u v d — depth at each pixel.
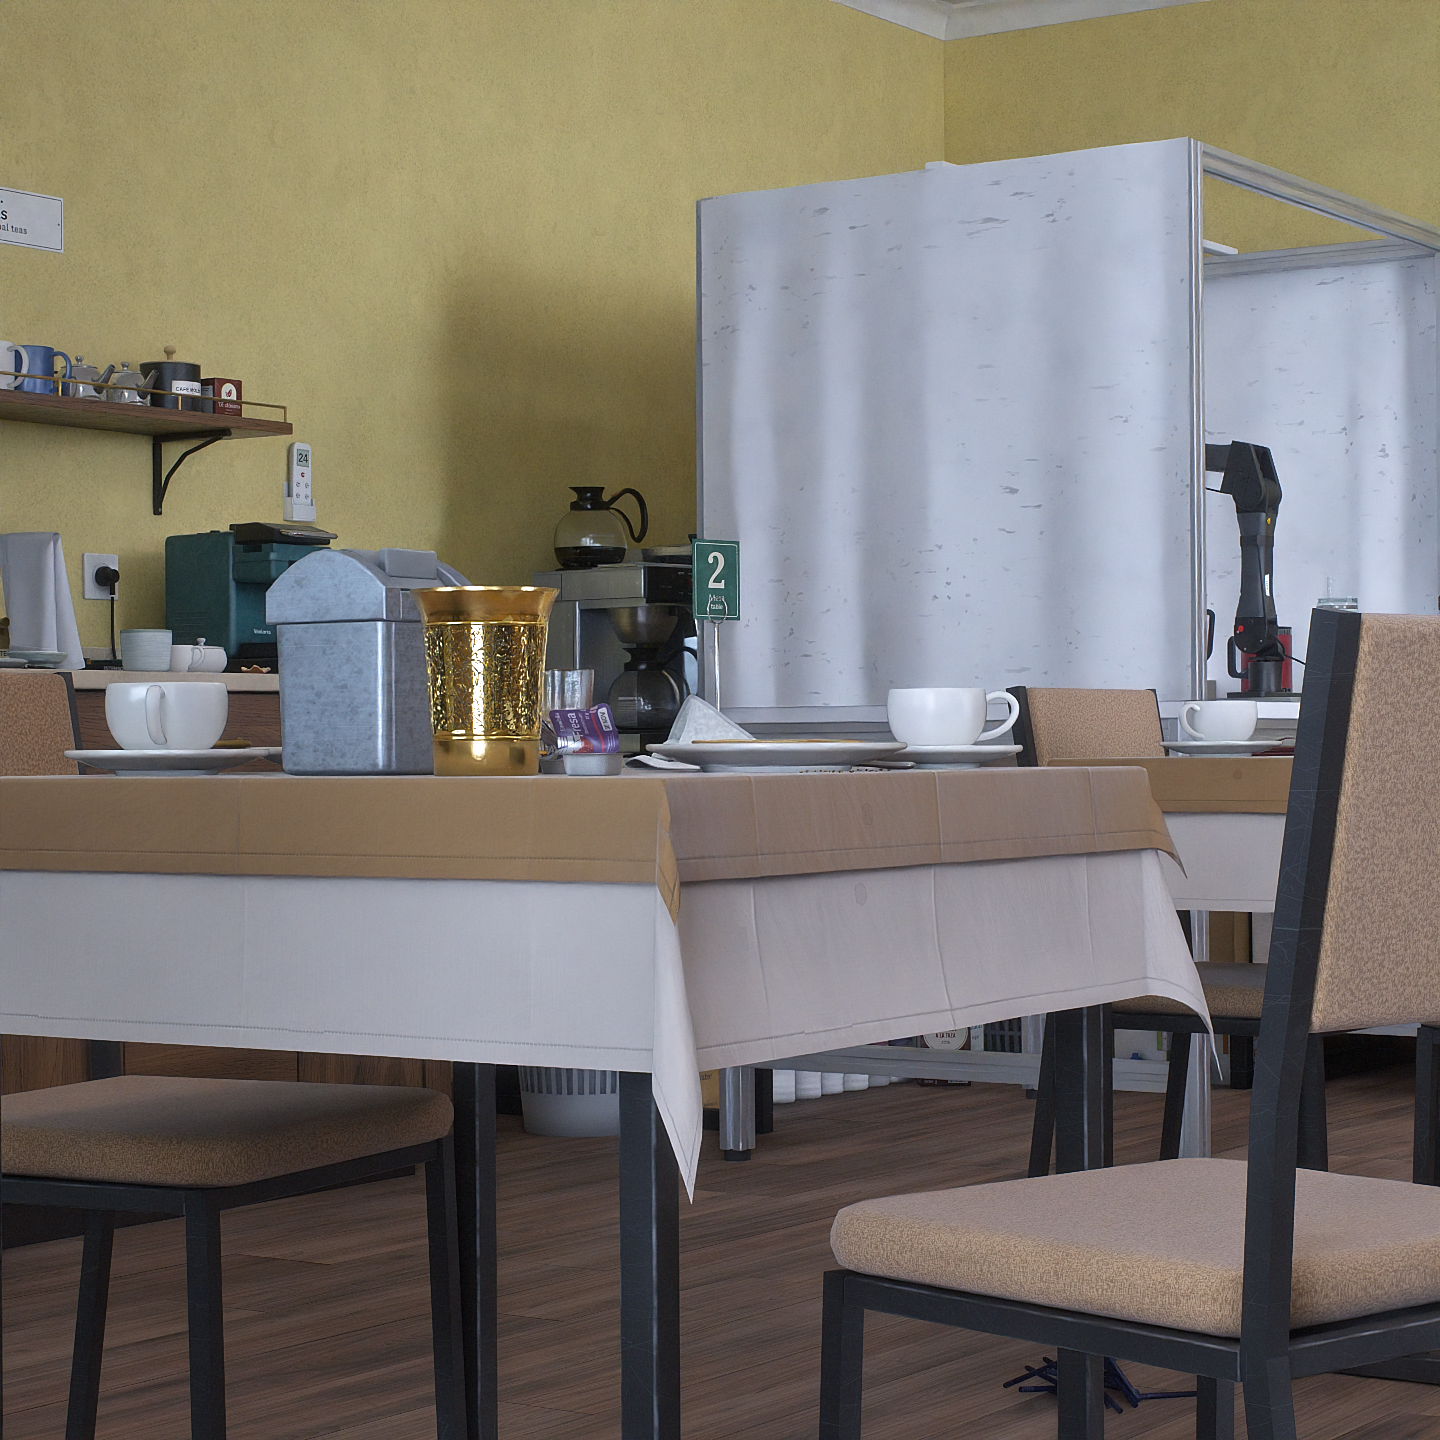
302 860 2.185
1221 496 6.675
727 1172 5.704
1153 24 7.950
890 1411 3.651
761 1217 5.157
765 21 7.592
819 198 5.724
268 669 5.419
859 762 2.367
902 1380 3.829
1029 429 5.493
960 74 8.267
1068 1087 2.598
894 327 5.635
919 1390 3.769
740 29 7.502
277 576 5.553
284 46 6.172
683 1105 1.958
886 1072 5.672
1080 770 2.525
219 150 6.017
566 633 6.692
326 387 6.263
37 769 3.007
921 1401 3.706
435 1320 2.903
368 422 6.368
